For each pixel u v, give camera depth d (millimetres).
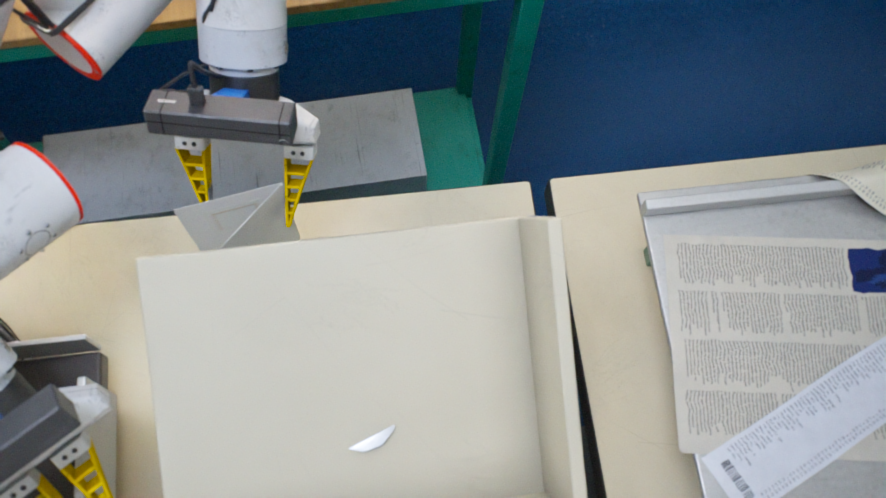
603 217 1012
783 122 2022
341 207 1014
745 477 799
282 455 742
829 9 2122
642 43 2089
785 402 821
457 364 769
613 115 2025
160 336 716
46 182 704
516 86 1319
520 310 778
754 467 801
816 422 815
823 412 818
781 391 825
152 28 1056
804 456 805
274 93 831
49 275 983
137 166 1697
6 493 705
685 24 2107
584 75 2060
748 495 793
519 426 783
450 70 2062
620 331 967
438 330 763
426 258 758
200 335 723
